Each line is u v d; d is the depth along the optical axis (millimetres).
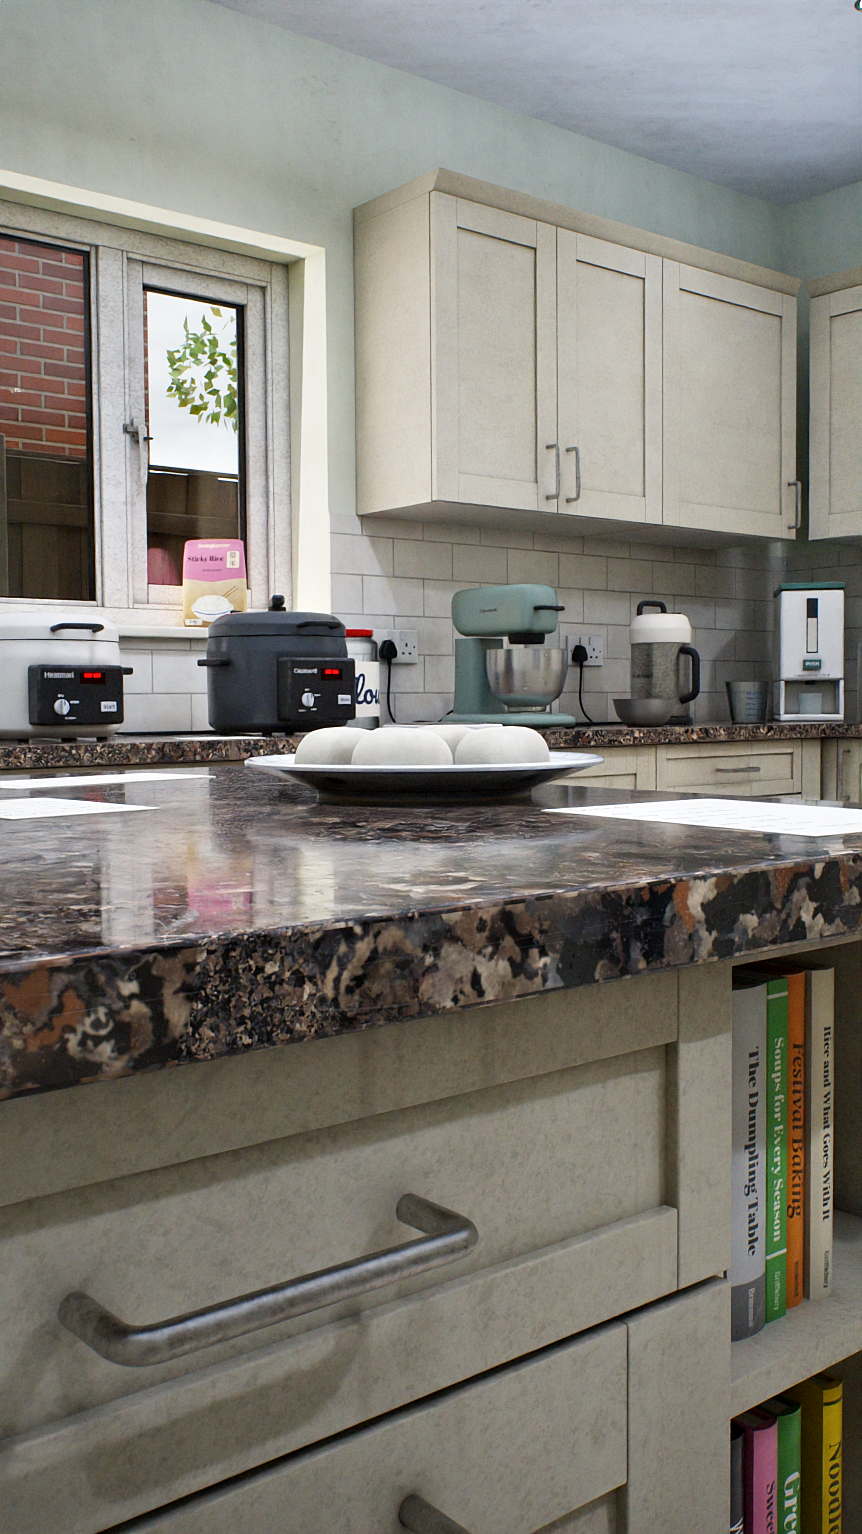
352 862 583
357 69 3437
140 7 3060
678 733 3339
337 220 3414
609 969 511
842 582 3984
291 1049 459
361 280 3421
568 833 702
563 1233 553
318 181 3374
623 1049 562
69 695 2479
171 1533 436
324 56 3374
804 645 4013
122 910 453
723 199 4341
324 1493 473
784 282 4015
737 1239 712
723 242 4348
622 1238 566
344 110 3416
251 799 967
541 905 488
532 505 3421
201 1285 448
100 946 386
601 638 4029
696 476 3820
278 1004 419
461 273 3261
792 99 3712
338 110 3405
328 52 3381
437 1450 505
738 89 3648
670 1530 590
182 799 973
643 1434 577
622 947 515
